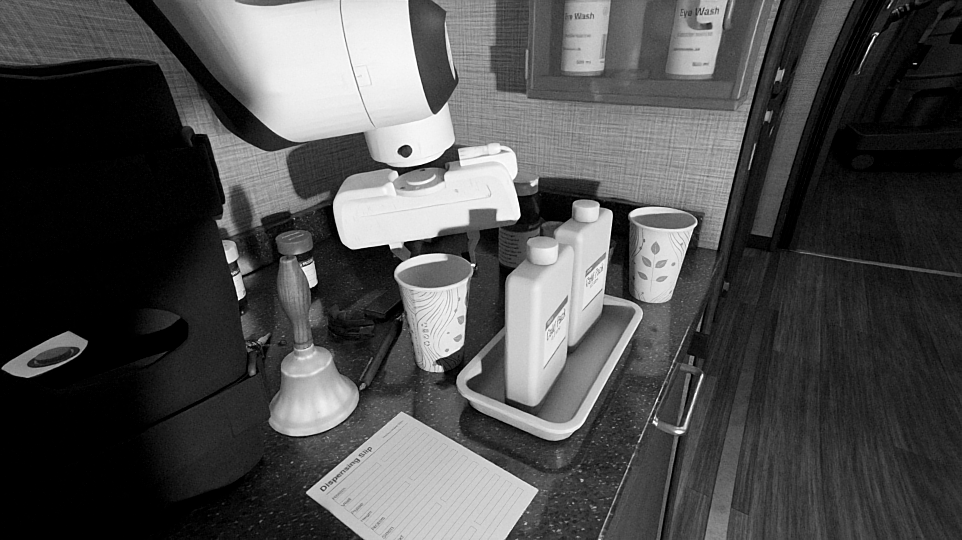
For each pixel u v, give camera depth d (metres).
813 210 3.444
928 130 4.071
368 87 0.352
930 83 3.987
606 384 0.507
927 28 4.526
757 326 2.196
